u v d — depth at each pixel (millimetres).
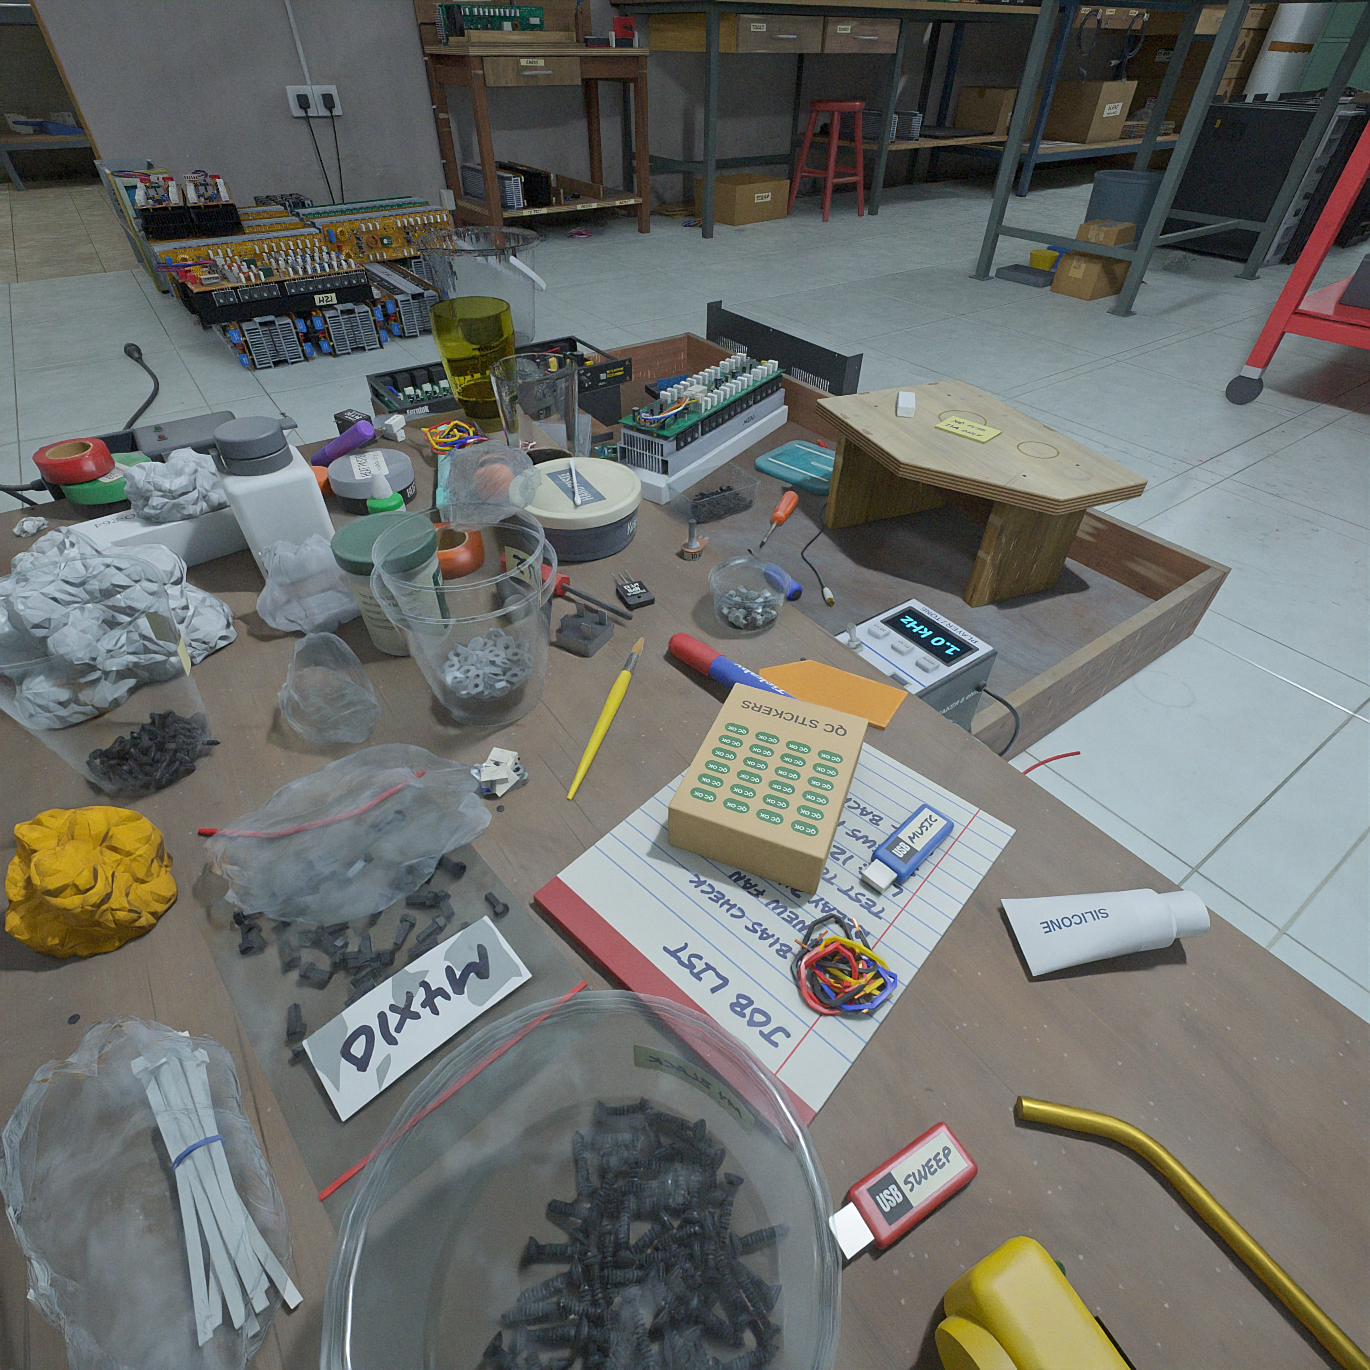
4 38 3995
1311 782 867
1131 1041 310
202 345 2034
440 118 2909
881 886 349
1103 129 4337
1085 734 923
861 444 1052
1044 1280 215
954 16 3286
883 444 1013
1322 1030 314
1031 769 873
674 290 2525
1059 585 1109
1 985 323
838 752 381
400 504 594
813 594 1084
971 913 354
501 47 2565
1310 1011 320
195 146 2589
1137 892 335
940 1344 225
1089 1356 203
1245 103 2938
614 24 2755
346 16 2632
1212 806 838
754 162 3804
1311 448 1586
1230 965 336
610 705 450
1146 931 323
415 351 2013
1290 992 326
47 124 3920
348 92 2750
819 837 340
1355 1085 297
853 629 548
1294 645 1065
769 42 2851
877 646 571
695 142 3617
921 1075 299
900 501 1245
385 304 2023
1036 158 4015
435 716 453
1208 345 2122
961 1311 223
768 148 3860
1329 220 1513
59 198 3780
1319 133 2435
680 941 334
